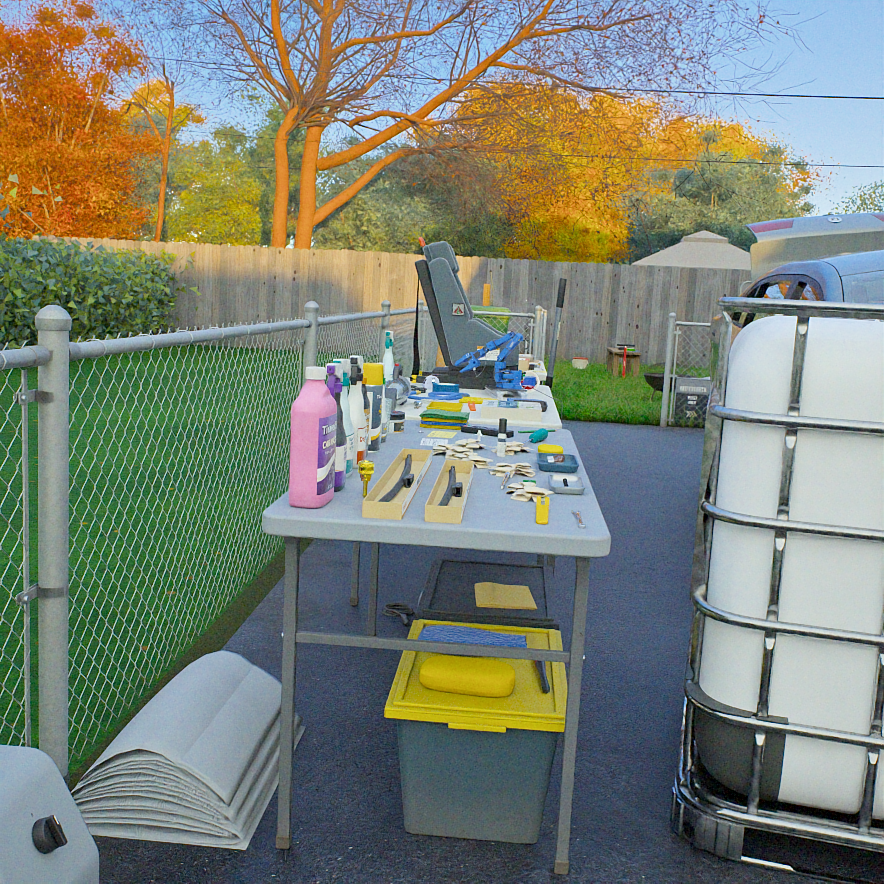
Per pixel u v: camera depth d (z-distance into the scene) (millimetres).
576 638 1937
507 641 2408
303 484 1882
